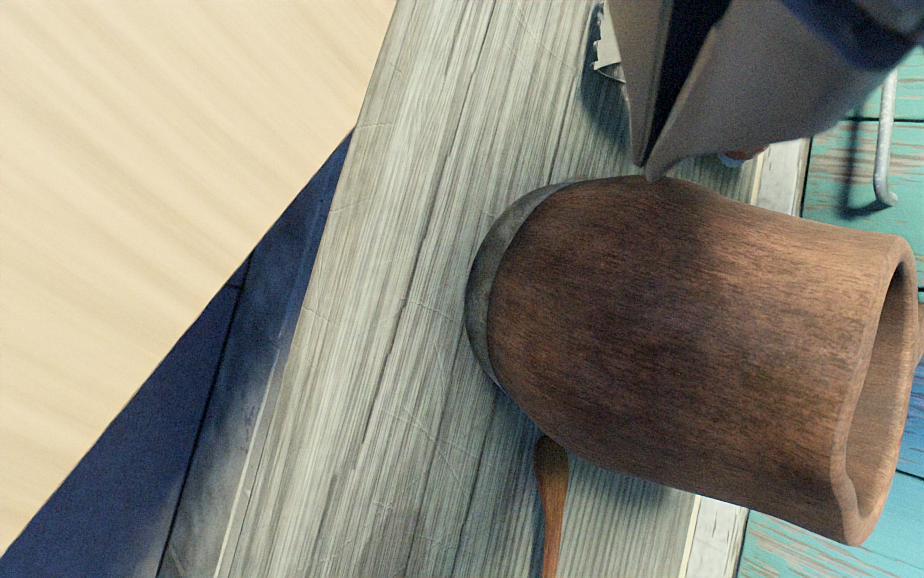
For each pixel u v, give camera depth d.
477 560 0.255
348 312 0.226
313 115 0.285
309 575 0.198
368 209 0.240
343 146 0.916
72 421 0.194
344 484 0.214
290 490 0.201
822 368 0.163
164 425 0.834
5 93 0.191
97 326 0.205
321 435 0.210
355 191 0.251
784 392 0.163
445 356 0.257
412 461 0.237
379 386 0.231
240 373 0.861
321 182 0.915
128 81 0.224
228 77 0.255
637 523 0.346
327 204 0.881
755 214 0.233
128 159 0.221
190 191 0.238
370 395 0.227
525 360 0.220
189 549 0.767
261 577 0.191
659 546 0.361
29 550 0.676
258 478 0.216
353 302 0.228
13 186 0.190
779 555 0.359
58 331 0.195
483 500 0.262
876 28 0.073
